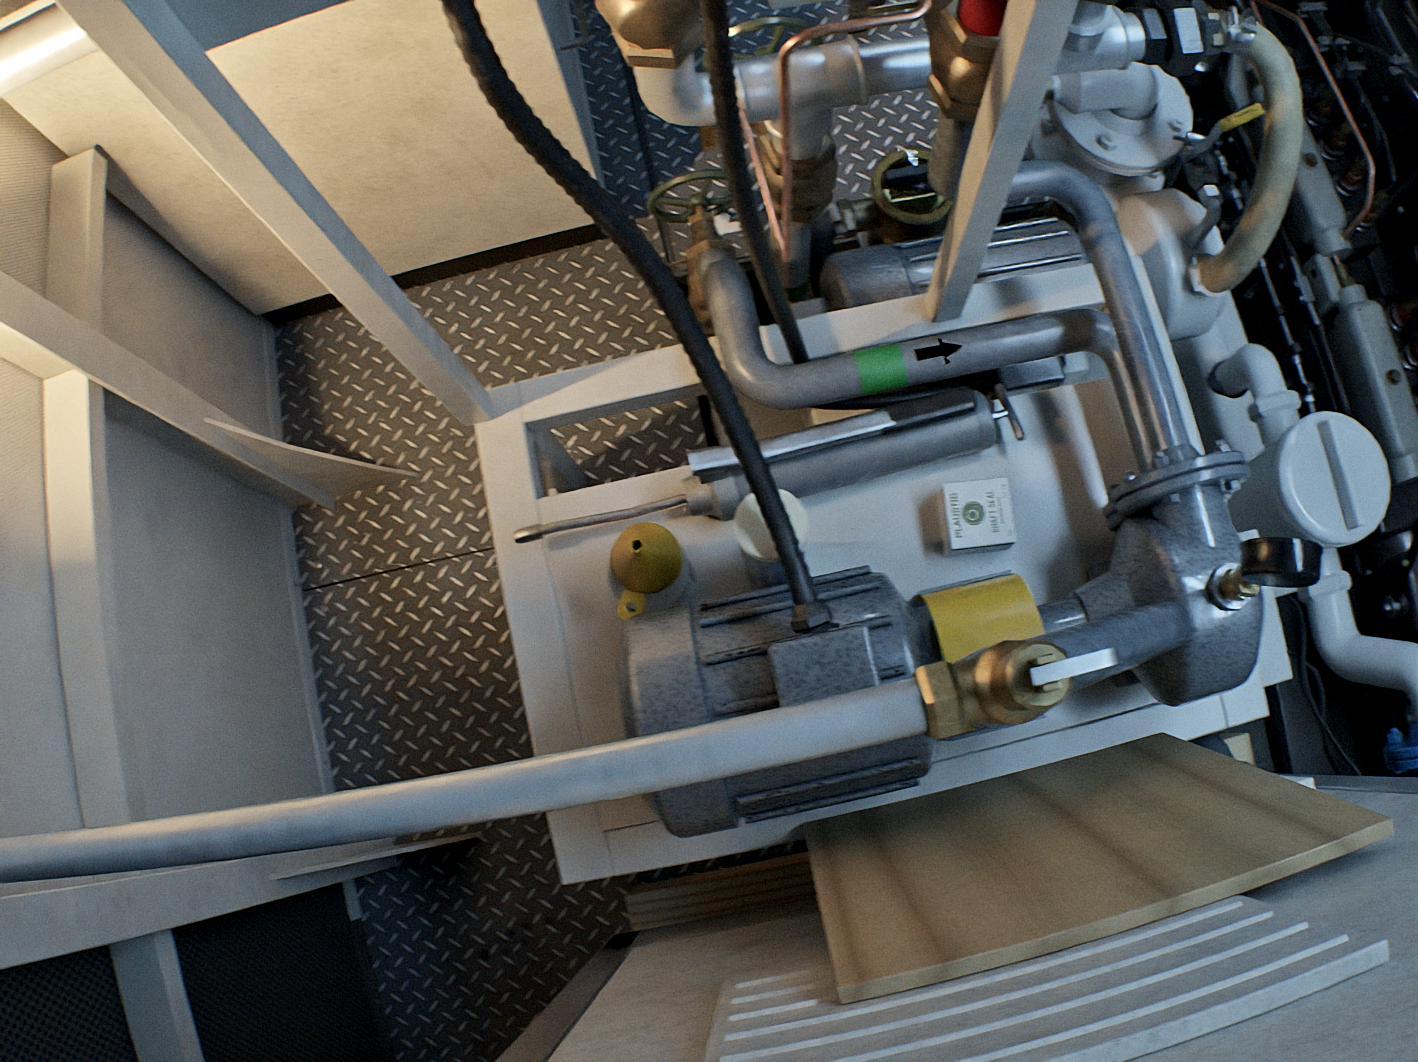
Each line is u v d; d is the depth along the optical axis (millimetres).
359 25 952
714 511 1054
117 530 1040
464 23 541
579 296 1570
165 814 1005
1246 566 741
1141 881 630
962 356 1021
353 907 1408
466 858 1437
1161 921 583
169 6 465
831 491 1087
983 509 1025
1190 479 851
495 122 1183
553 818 1047
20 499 867
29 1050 670
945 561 1068
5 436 856
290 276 1410
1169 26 875
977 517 1024
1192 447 900
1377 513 1132
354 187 1240
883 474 1056
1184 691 882
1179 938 533
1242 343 1495
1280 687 1746
